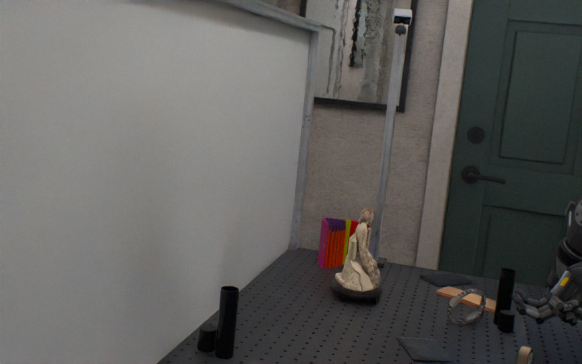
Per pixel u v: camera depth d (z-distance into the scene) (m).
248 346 1.170
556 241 2.453
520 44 2.406
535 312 1.306
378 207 1.731
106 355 0.905
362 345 1.223
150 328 1.030
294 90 1.665
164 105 0.977
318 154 2.641
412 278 1.662
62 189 0.755
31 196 0.703
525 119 2.429
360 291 1.429
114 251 0.889
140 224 0.952
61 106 0.733
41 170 0.713
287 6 2.609
